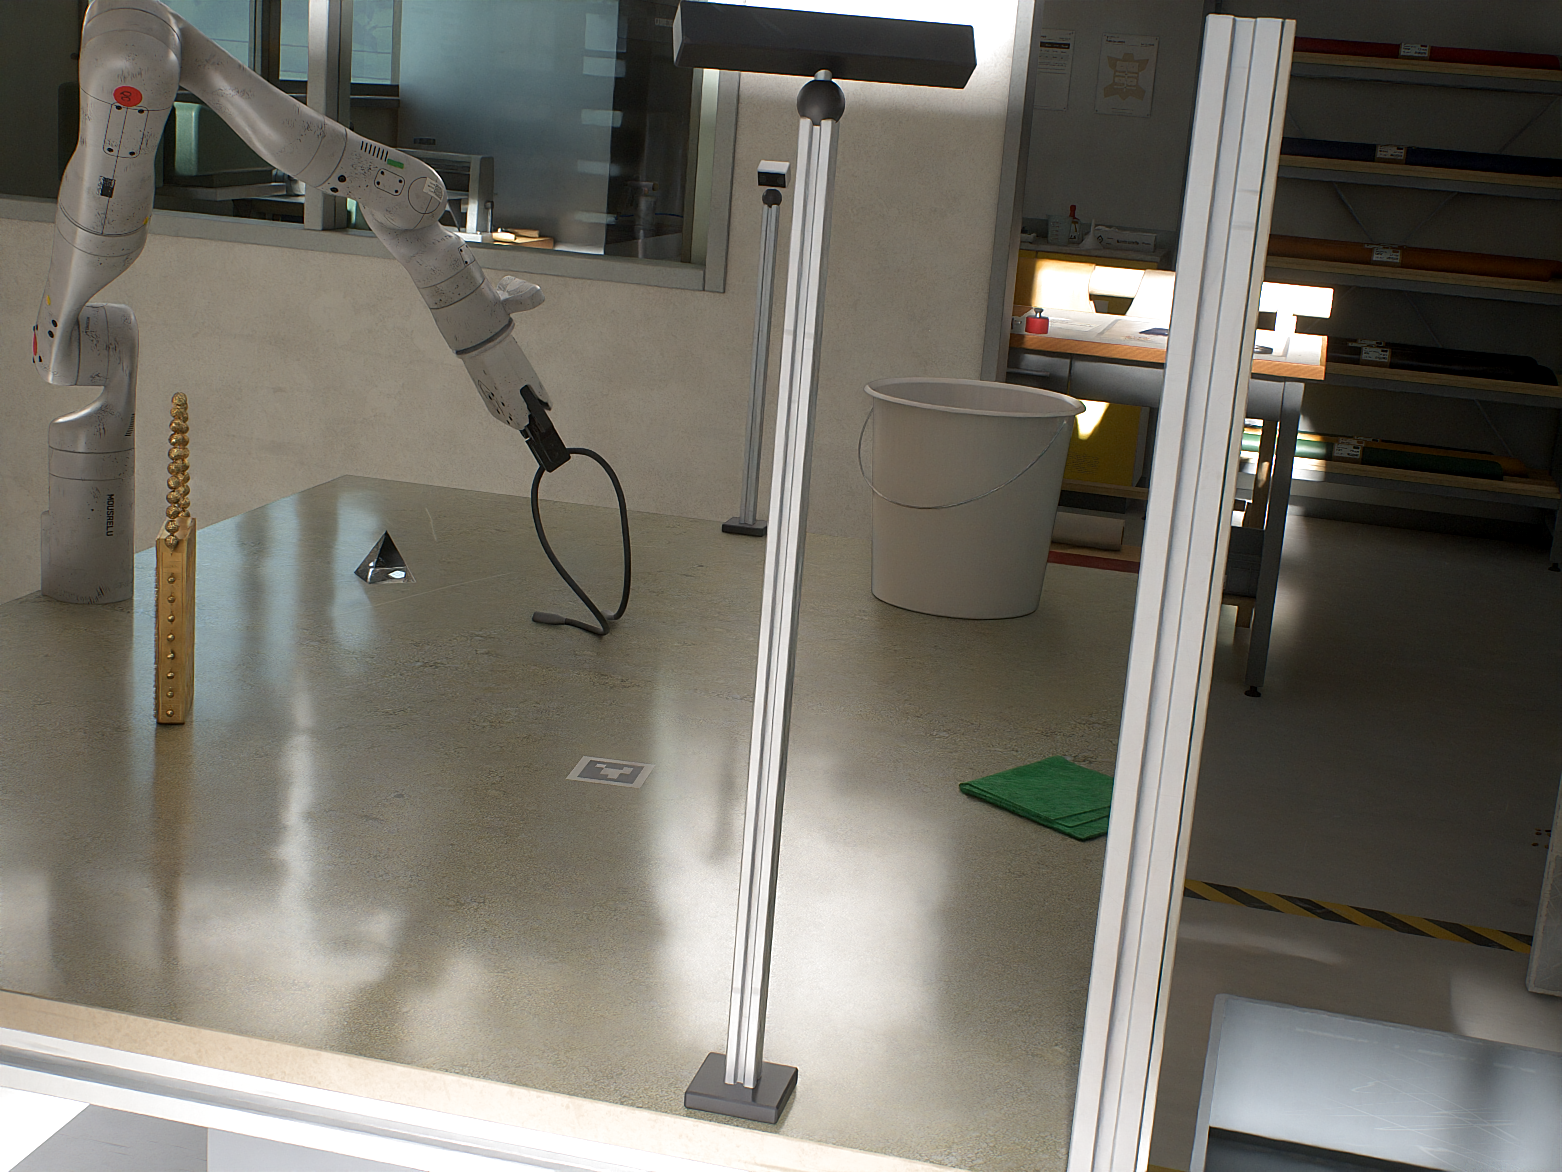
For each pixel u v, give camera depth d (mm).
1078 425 7853
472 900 1599
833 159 1192
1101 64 8021
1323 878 4270
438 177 2171
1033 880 1732
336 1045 1350
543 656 2271
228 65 2052
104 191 2066
